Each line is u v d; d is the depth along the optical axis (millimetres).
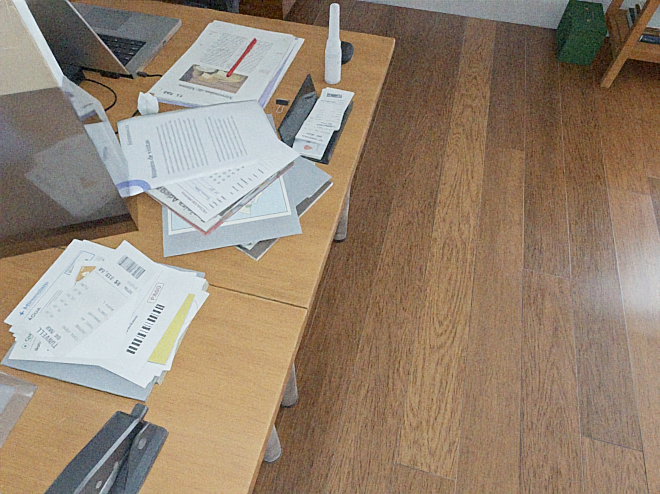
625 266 1614
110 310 615
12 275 692
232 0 1415
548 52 2406
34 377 601
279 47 1038
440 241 1667
